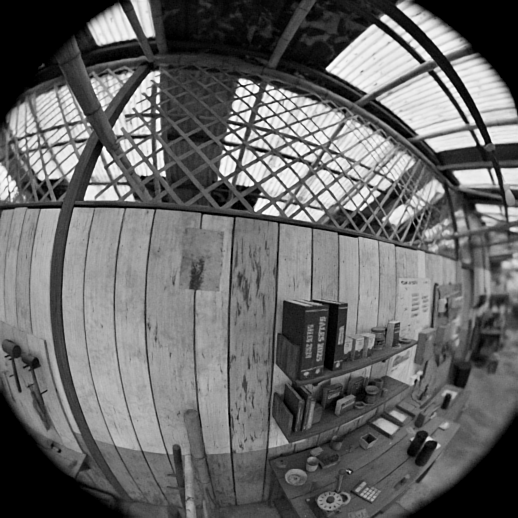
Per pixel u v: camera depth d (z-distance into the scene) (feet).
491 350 5.914
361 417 3.056
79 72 0.660
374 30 1.471
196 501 1.561
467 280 7.403
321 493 1.189
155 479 1.503
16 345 0.943
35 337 1.264
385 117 4.464
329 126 3.678
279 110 4.986
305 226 3.030
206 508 1.317
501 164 2.715
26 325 1.242
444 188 6.142
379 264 3.514
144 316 2.094
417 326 3.894
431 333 3.752
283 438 2.448
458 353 6.945
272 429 2.416
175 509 0.393
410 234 12.853
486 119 1.898
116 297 1.981
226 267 2.517
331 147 6.396
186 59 2.593
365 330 3.210
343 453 2.241
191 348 2.238
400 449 1.851
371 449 2.150
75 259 1.794
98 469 1.042
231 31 2.187
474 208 8.309
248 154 6.751
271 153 3.050
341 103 3.981
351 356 2.472
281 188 8.726
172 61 2.539
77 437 1.149
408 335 3.734
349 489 1.274
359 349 2.468
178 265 2.314
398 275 3.703
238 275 2.558
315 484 1.549
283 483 1.642
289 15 1.636
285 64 3.229
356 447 2.333
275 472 1.924
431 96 2.660
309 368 1.990
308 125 5.520
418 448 1.522
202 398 2.170
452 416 2.564
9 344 0.817
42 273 1.523
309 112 5.001
